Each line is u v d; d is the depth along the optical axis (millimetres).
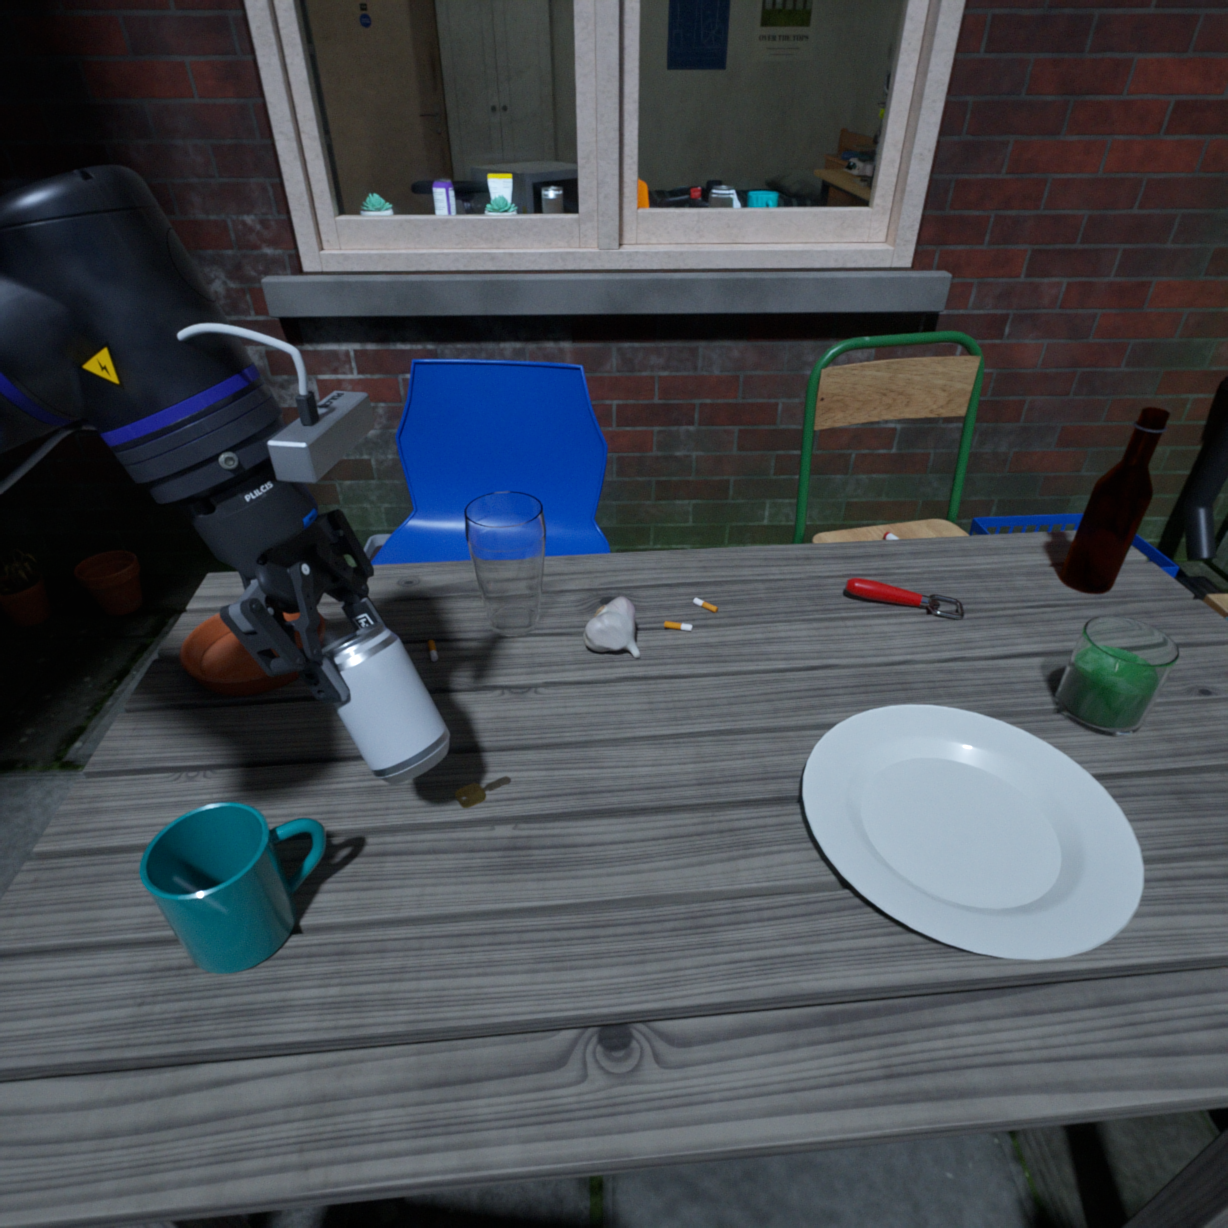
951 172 1777
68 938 580
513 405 1507
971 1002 539
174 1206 443
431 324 1947
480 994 544
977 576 991
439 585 977
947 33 1644
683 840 653
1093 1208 1039
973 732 728
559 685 829
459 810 680
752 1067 504
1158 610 928
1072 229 1852
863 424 2125
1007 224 1843
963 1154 1091
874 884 591
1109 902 578
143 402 436
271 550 513
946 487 2242
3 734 1787
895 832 653
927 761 719
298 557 540
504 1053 512
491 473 1577
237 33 1602
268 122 1705
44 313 407
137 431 444
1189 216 1841
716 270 1894
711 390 2061
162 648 872
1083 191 1806
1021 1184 1061
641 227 1910
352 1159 462
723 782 706
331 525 590
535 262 1887
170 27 1594
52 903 605
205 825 567
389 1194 458
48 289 403
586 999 541
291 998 542
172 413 442
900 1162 1083
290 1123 478
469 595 965
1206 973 556
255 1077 500
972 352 1515
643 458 2169
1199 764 723
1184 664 844
